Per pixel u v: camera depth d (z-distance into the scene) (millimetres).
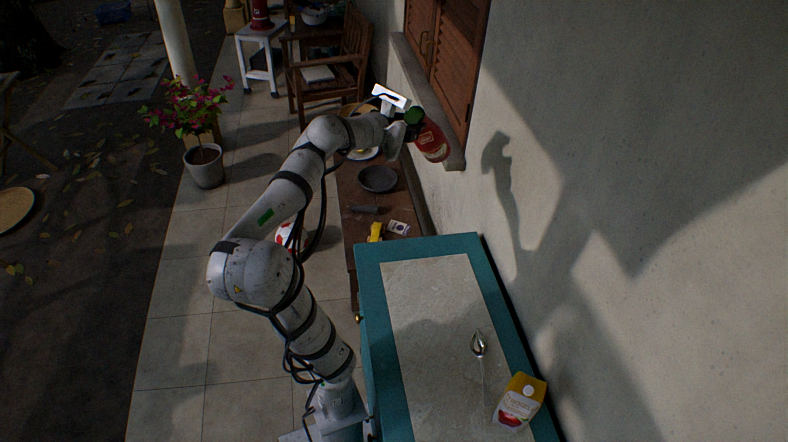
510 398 868
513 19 1054
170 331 2054
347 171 2283
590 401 875
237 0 4448
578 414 926
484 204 1414
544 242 1034
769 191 444
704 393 562
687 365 597
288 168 706
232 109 3520
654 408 674
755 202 465
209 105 2311
